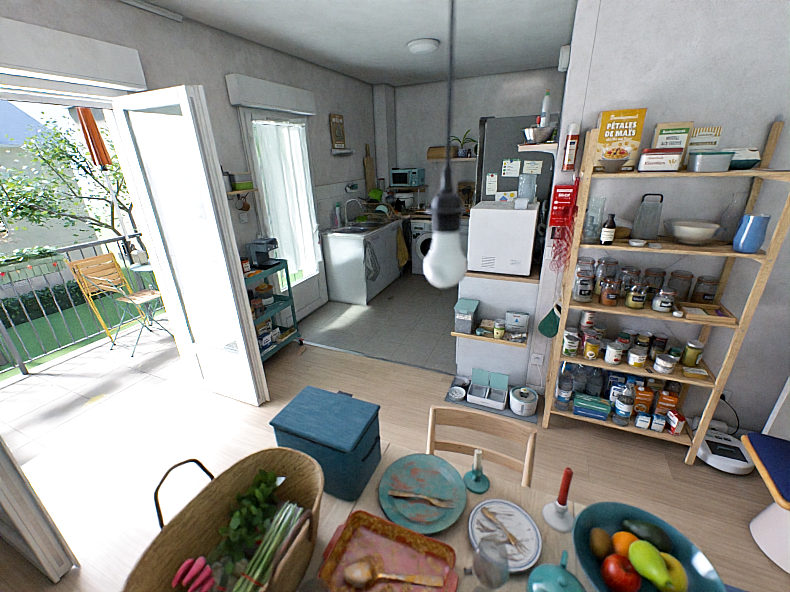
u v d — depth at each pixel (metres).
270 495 0.896
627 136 1.676
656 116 1.747
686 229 1.649
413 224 4.937
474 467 1.053
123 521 1.766
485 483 1.067
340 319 3.882
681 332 2.049
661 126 1.610
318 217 3.998
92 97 1.992
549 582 0.728
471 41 3.095
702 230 1.614
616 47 1.715
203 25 2.488
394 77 4.401
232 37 2.713
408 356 3.118
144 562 0.719
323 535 0.946
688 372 1.826
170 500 1.867
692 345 1.886
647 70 1.699
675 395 2.006
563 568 0.772
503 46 3.278
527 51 3.473
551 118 2.805
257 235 3.195
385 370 2.927
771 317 1.850
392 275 4.802
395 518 0.948
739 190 1.720
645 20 1.639
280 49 3.114
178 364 3.130
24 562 1.598
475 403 2.491
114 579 1.519
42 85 1.754
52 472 2.062
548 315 2.230
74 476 2.034
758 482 1.842
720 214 1.783
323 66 3.745
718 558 1.512
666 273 1.972
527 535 0.911
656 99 1.724
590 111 1.848
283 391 2.711
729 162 1.546
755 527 1.587
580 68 1.801
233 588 0.734
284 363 3.083
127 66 1.991
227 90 2.730
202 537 0.853
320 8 2.296
